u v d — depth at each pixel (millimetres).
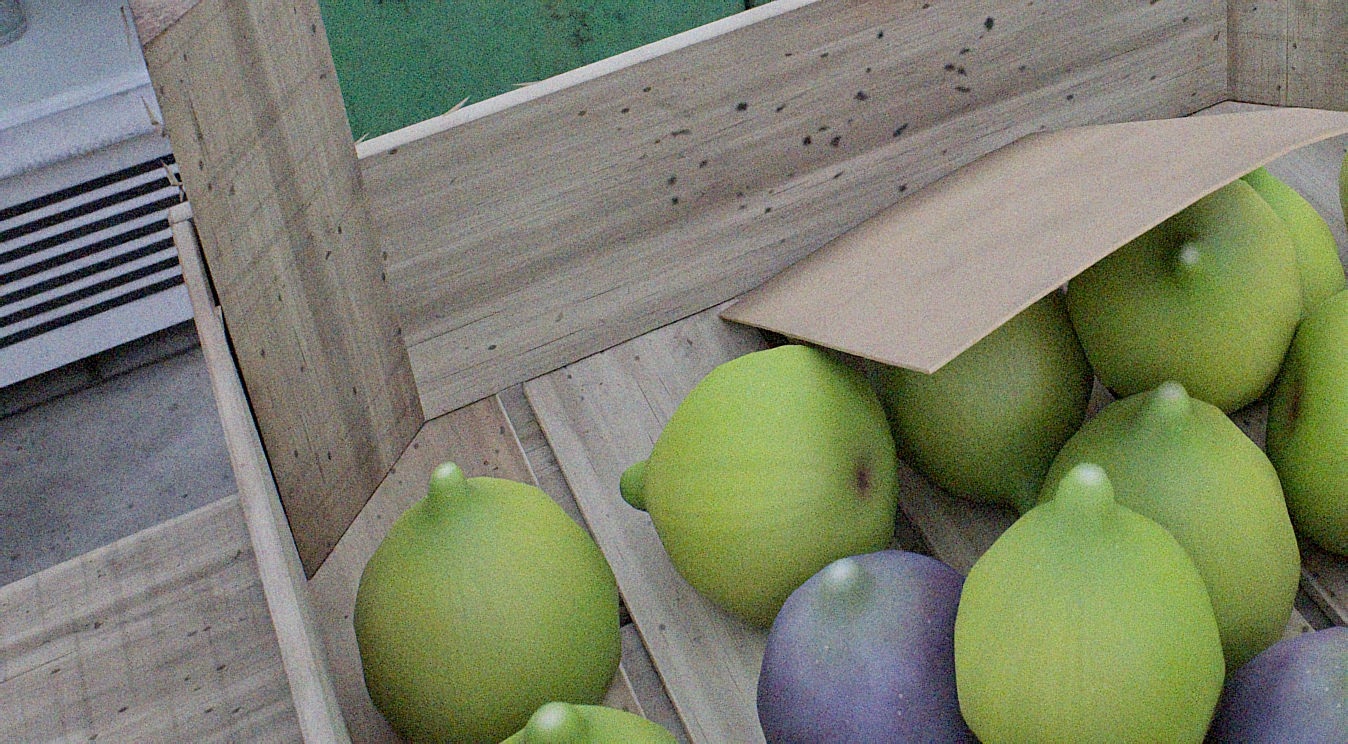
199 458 1796
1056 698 283
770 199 446
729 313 440
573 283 429
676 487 355
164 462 1794
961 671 297
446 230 407
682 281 443
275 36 359
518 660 331
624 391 430
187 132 338
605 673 349
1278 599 338
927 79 453
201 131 341
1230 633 331
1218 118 373
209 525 412
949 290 338
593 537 400
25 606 396
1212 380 357
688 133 426
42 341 1847
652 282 439
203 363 1907
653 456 367
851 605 309
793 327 383
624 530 395
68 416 1856
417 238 404
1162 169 346
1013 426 370
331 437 391
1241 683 310
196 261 365
